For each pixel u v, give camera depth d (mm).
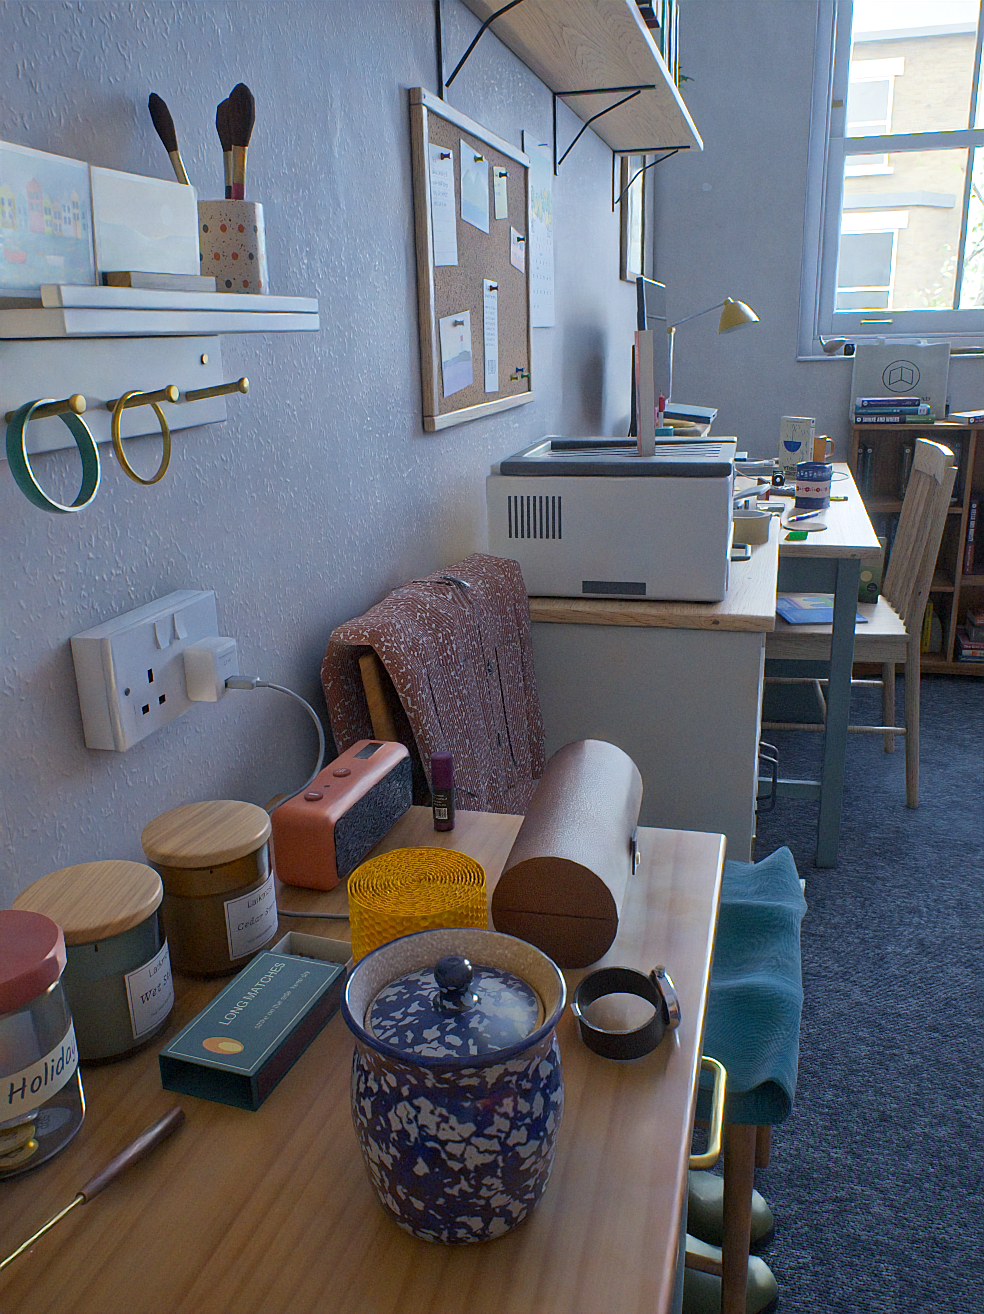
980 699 3432
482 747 1219
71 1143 573
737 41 3450
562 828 733
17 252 599
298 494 1080
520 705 1359
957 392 3584
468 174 1535
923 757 2988
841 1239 1423
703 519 1452
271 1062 604
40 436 680
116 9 754
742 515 1955
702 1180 1441
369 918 608
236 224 796
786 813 2666
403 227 1329
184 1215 524
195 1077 619
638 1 1623
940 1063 1755
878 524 3707
